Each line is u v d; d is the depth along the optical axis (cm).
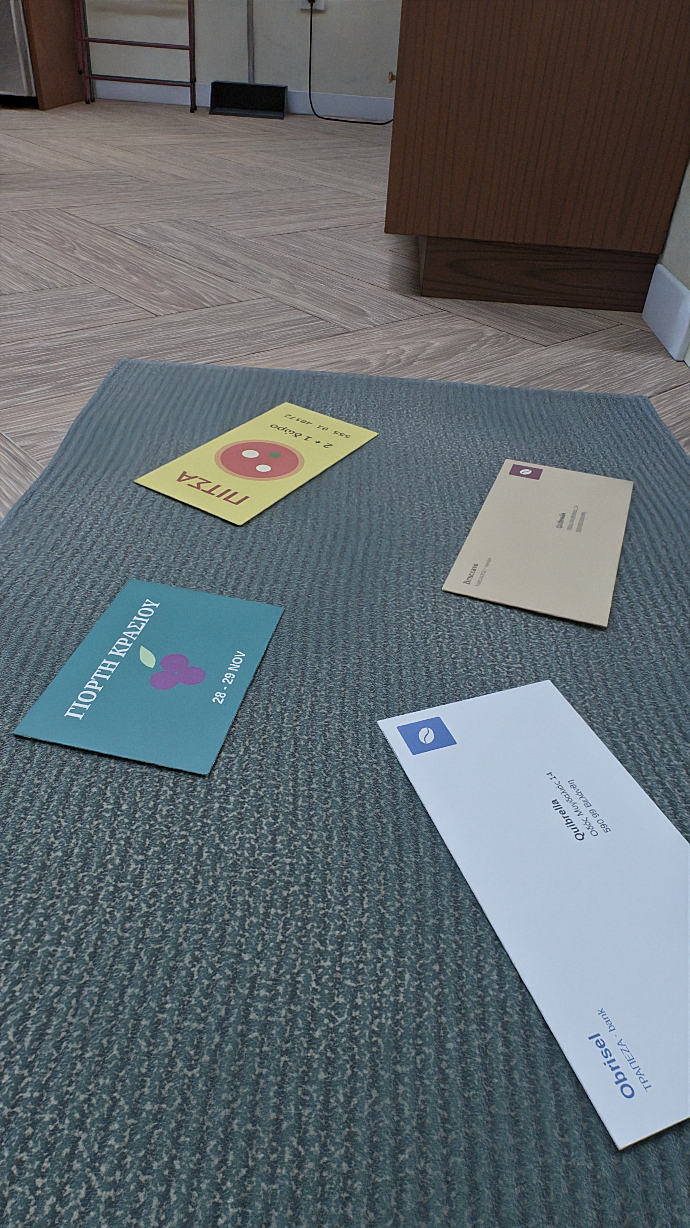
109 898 34.5
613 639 51.3
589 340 102.2
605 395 84.8
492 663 48.7
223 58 289.4
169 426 72.3
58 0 261.5
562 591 54.5
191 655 47.1
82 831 37.1
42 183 162.5
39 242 124.9
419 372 89.5
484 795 39.9
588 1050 30.2
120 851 36.4
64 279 109.9
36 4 246.3
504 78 97.1
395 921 34.4
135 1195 26.1
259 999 31.4
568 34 94.3
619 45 94.7
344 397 80.3
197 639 48.3
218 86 291.3
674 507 65.5
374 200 170.1
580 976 32.5
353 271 122.6
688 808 40.4
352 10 279.1
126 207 149.4
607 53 95.2
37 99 281.7
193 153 206.5
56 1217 25.5
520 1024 31.2
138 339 92.6
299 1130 27.8
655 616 53.3
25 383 80.2
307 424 74.3
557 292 112.4
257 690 45.5
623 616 53.3
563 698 45.9
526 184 103.7
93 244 126.1
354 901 35.1
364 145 238.9
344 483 66.2
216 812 38.5
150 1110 28.1
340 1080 29.2
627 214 105.2
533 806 39.5
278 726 43.4
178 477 64.2
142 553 55.7
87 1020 30.4
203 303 105.1
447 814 38.8
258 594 53.0
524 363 93.9
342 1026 30.8
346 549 58.1
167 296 106.6
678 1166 27.7
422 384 84.2
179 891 35.0
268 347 93.1
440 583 55.3
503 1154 27.6
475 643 50.2
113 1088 28.6
